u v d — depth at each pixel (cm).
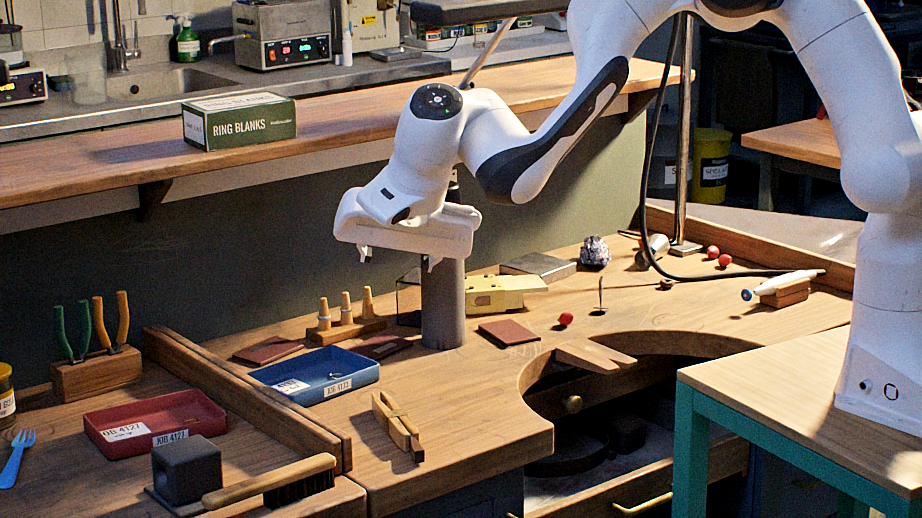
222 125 216.6
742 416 203.1
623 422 248.8
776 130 405.2
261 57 466.4
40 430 203.4
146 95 472.6
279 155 221.0
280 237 239.7
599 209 284.3
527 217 272.9
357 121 235.0
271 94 226.2
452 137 195.0
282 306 243.2
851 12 191.5
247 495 177.2
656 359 249.1
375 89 259.0
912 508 178.6
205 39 497.6
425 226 208.9
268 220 237.4
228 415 207.6
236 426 204.0
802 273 250.9
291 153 222.3
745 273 262.5
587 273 265.3
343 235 210.2
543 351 229.8
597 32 196.0
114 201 216.6
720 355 236.8
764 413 199.2
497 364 224.6
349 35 477.3
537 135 196.1
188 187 223.8
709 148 624.0
